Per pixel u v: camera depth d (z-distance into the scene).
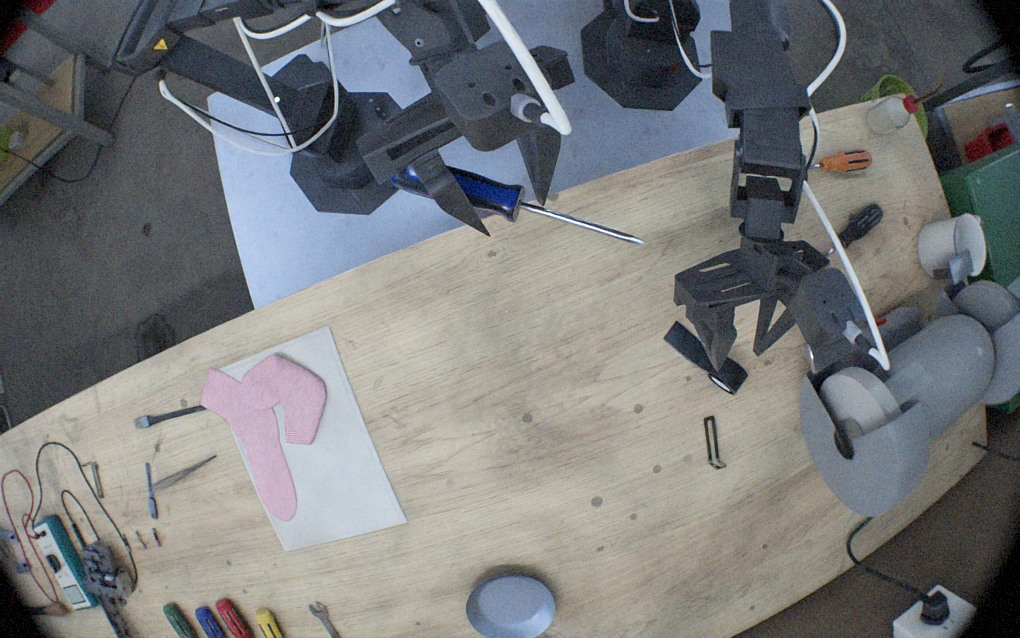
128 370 0.558
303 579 0.552
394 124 0.315
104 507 0.553
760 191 0.355
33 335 1.420
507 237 0.561
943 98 1.183
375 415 0.557
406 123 0.307
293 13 1.445
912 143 0.564
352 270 0.561
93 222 1.430
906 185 0.563
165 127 1.437
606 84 0.745
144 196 1.431
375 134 0.316
